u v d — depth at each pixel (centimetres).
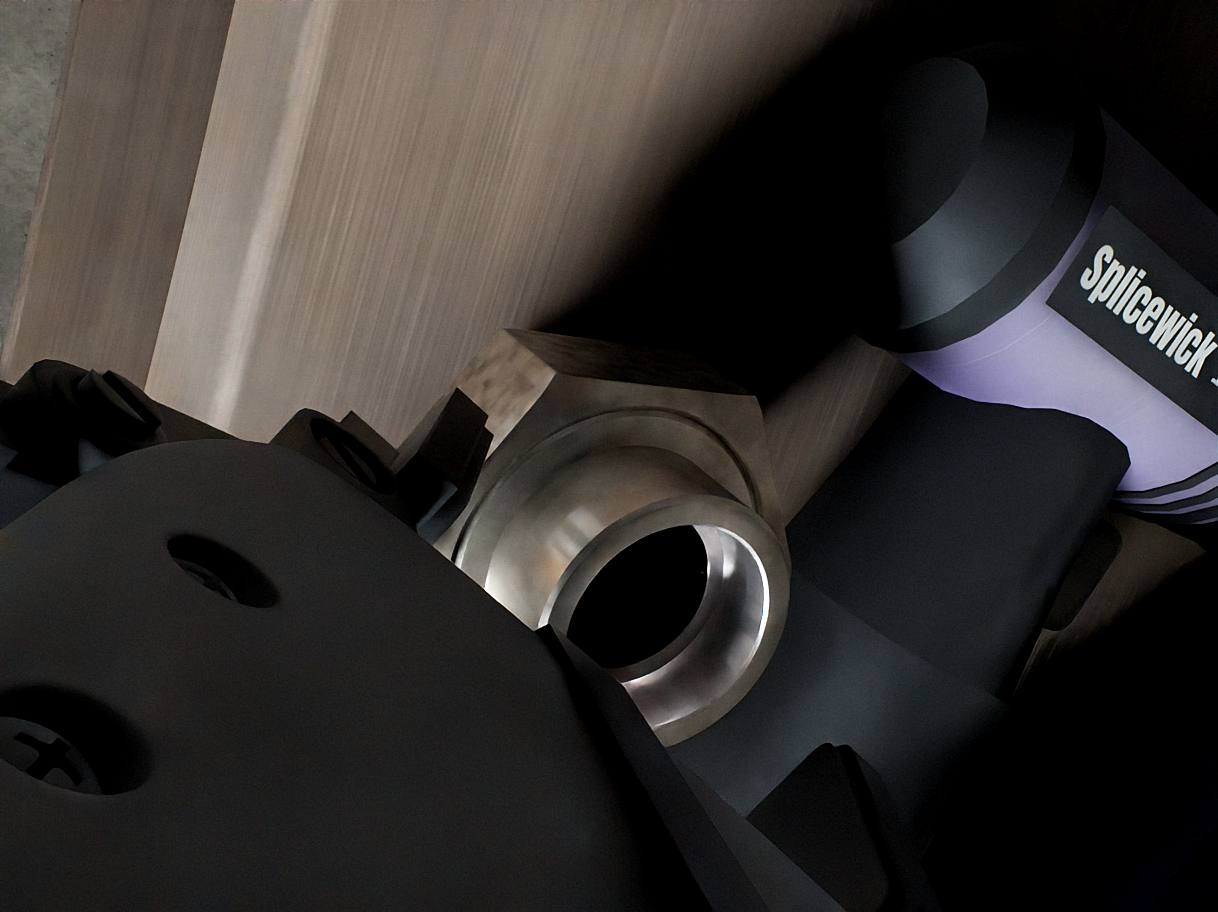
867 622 25.0
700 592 22.3
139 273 83.4
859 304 23.5
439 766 6.0
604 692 8.8
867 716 25.1
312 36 21.1
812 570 26.0
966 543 24.9
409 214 22.7
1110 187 22.6
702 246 25.5
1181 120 29.7
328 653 6.2
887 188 23.2
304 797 5.0
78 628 5.1
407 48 21.7
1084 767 37.2
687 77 24.1
